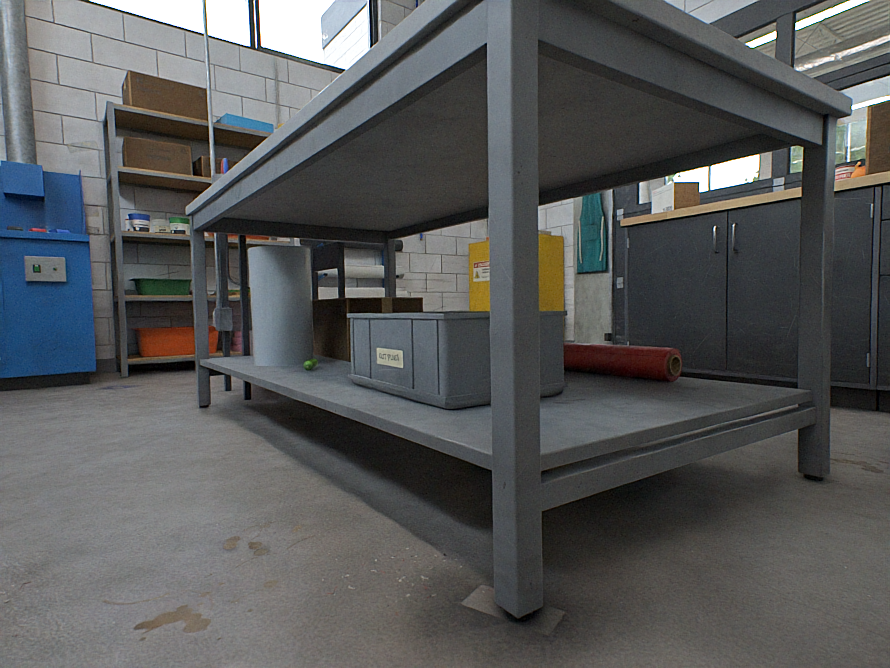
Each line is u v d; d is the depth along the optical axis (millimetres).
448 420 992
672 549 942
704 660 655
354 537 1006
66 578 887
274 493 1257
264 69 4525
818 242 1267
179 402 2555
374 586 830
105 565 926
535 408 726
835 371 2165
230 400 2580
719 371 2536
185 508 1177
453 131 1295
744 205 2397
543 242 4920
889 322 2026
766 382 2417
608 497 1194
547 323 1221
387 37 911
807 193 1282
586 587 818
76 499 1257
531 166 709
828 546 955
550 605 770
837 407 2188
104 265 3904
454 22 784
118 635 728
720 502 1161
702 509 1122
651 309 2806
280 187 1854
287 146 1365
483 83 1024
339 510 1142
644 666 643
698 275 2596
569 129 1299
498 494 737
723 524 1046
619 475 854
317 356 2413
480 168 1640
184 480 1372
